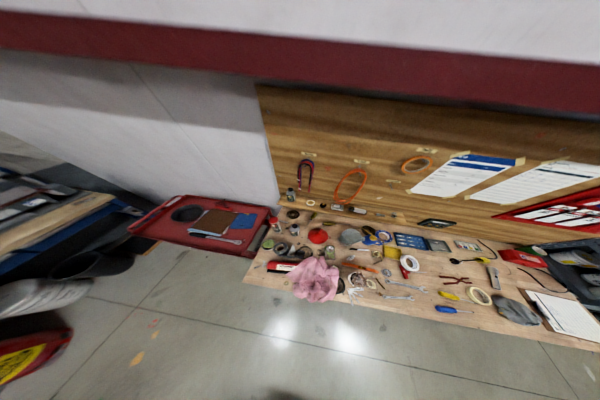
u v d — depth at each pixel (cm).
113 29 24.6
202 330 109.7
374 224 104.0
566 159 41.9
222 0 29.4
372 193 74.0
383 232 97.2
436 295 72.2
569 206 55.4
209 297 125.3
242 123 55.0
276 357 102.5
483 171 50.4
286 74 26.2
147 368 94.4
